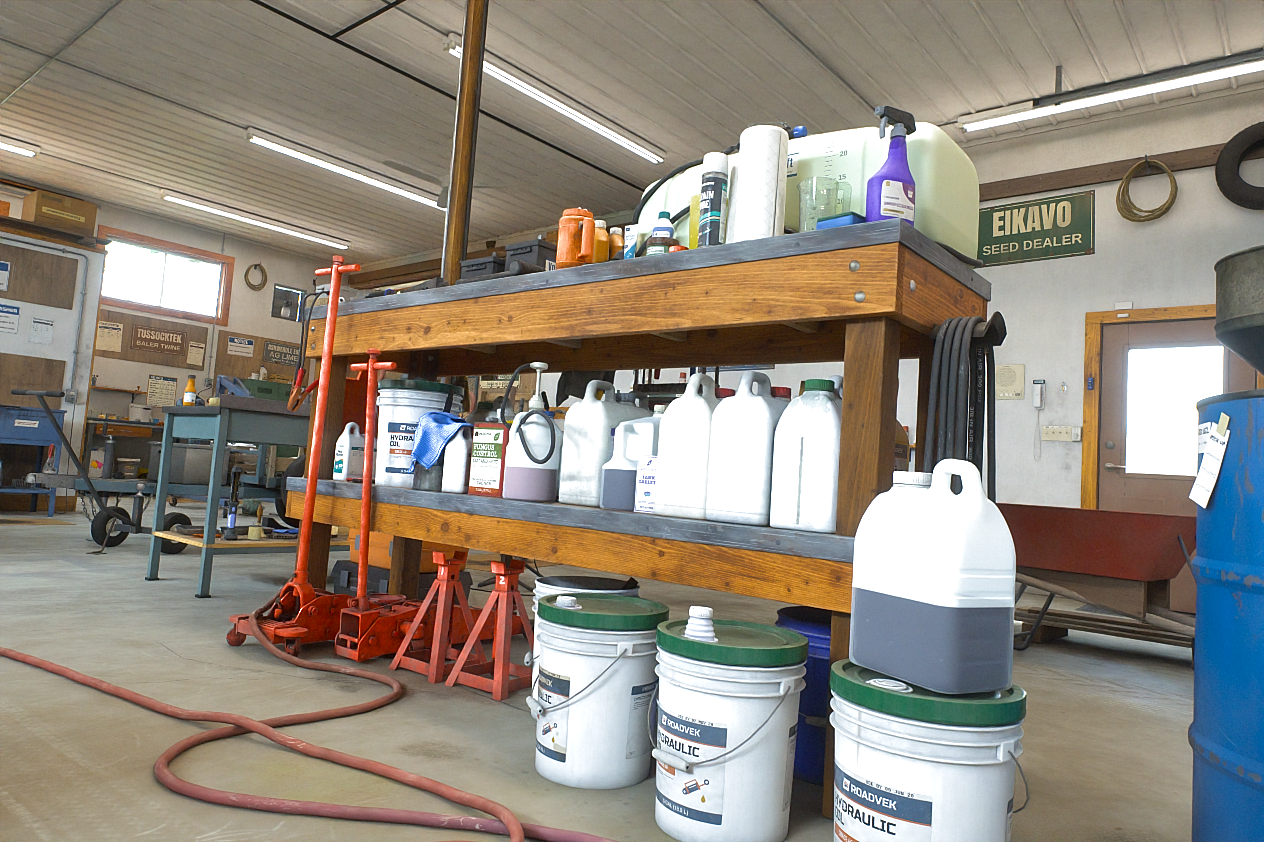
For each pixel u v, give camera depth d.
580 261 2.353
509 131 7.372
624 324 2.150
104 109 7.468
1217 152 5.750
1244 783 1.251
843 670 1.415
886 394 1.742
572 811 1.648
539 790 1.744
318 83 6.682
